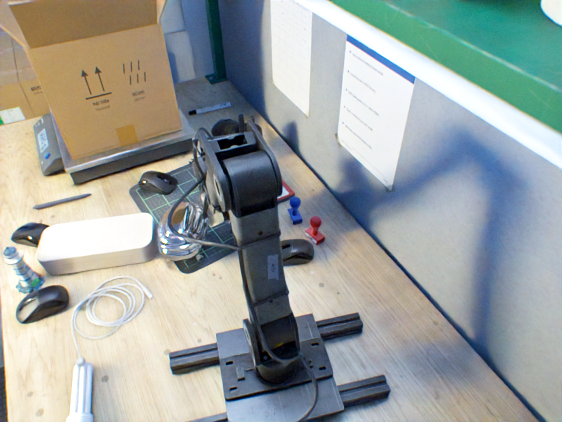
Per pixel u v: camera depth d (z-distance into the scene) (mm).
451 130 712
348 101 959
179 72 2381
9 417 751
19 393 780
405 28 358
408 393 768
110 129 1143
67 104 1052
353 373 796
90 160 1148
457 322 870
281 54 1180
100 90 1068
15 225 1085
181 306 906
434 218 827
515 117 352
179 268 975
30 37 911
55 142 1243
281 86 1248
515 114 353
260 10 1208
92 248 956
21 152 1306
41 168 1206
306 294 922
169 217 668
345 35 889
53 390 783
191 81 1606
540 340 690
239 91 1592
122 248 954
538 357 706
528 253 654
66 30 933
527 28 325
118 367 812
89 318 883
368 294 919
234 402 726
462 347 829
